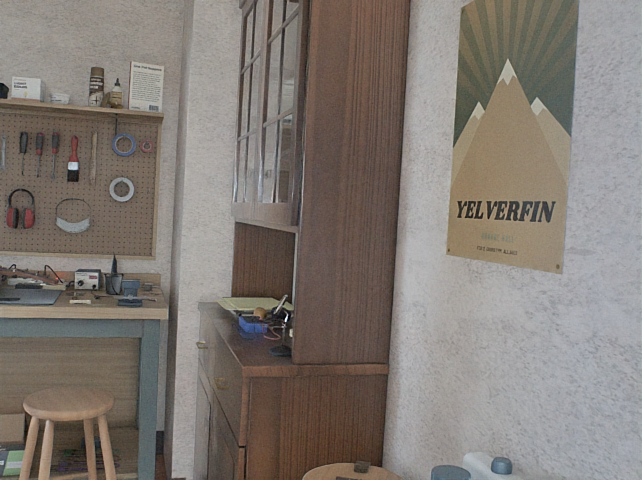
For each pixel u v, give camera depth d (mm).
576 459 1024
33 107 2865
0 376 2974
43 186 3004
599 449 974
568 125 1080
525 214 1190
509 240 1237
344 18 1675
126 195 3120
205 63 2655
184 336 2691
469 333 1369
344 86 1686
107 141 3080
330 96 1676
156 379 2620
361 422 1753
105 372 3118
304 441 1707
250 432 1661
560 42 1108
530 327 1162
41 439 2919
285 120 2722
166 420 3127
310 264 1685
